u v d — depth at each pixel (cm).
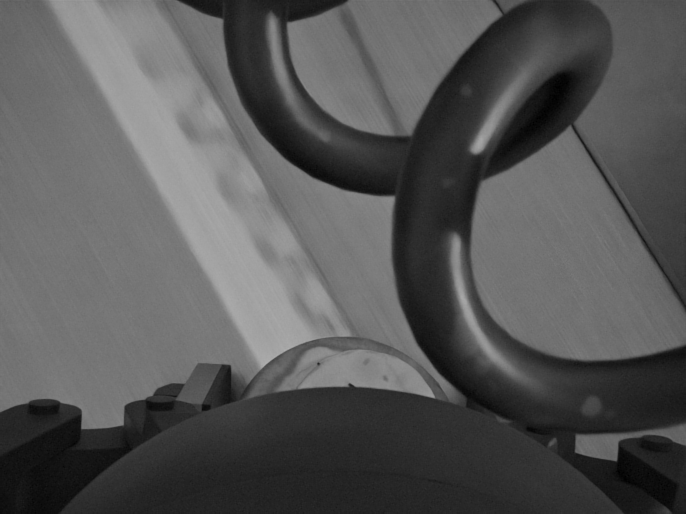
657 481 18.4
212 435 10.6
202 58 27.3
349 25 27.4
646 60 24.9
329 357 22.9
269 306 26.5
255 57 8.5
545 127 8.7
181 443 10.8
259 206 26.8
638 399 7.4
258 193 26.8
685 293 26.1
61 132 27.0
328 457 9.3
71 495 19.4
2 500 17.4
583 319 26.4
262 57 8.5
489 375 7.2
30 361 26.3
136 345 26.3
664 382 7.3
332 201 26.8
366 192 9.2
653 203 25.9
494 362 7.1
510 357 7.2
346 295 26.5
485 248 26.6
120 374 26.2
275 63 8.6
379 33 27.4
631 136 25.7
